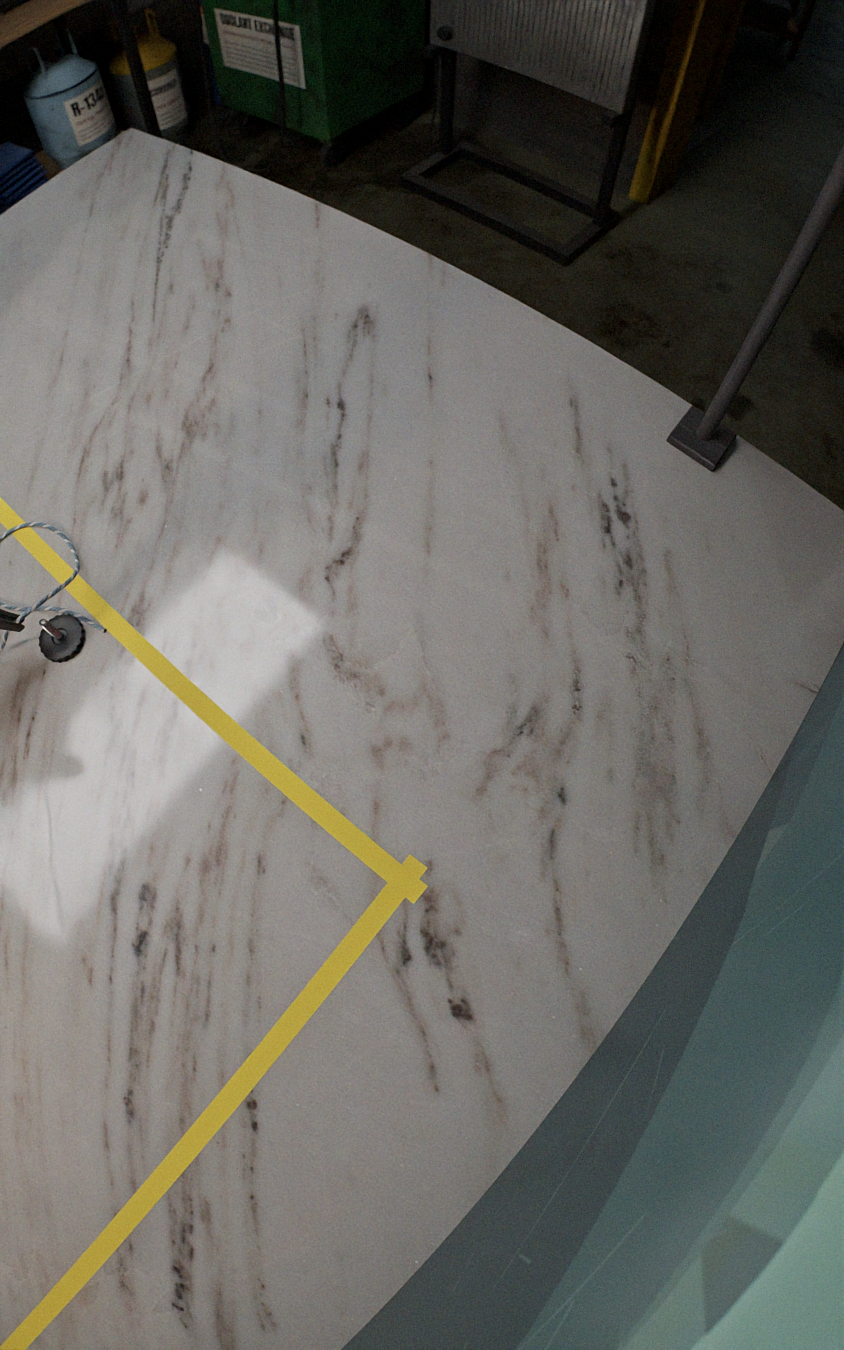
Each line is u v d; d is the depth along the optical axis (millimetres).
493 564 669
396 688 626
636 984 550
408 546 672
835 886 368
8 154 1473
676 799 602
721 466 720
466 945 557
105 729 604
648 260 1797
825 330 1751
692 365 1666
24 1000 522
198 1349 427
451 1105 514
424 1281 436
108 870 563
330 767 601
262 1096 510
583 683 634
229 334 758
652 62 1476
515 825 591
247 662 629
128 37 1343
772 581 676
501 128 1954
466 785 600
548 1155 448
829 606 670
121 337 756
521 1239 375
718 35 1423
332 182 1872
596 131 1770
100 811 580
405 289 788
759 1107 282
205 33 1771
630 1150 356
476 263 1757
